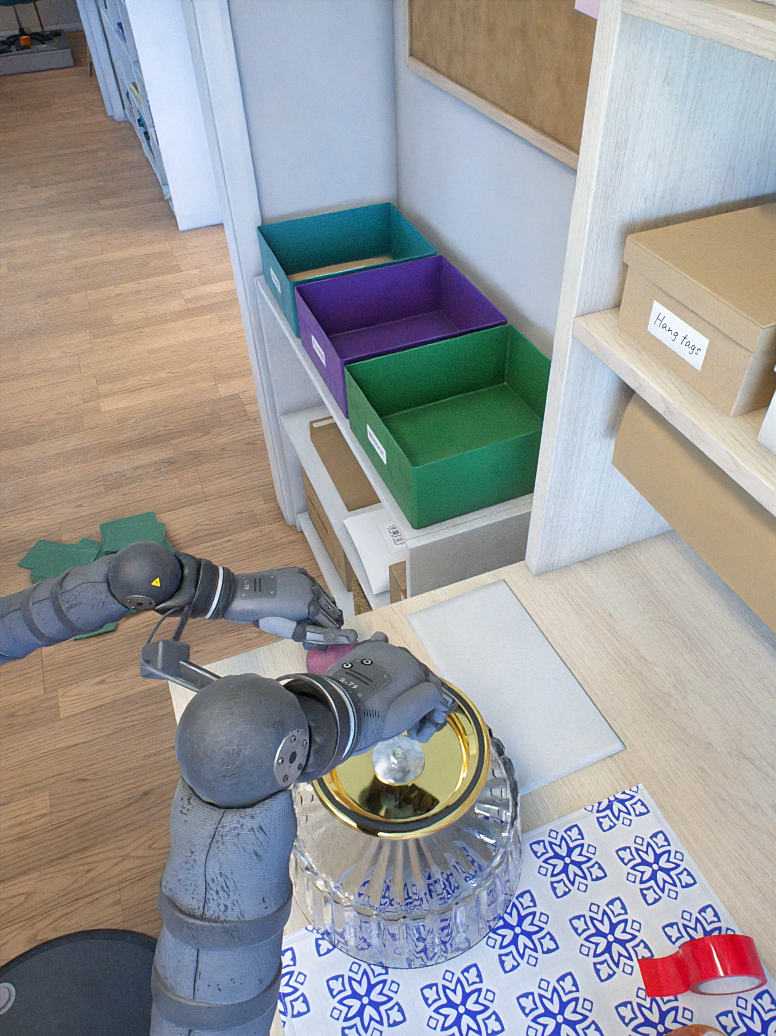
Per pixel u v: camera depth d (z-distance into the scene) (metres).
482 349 1.365
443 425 1.354
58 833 1.724
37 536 2.424
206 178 3.958
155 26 3.450
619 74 0.610
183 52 3.556
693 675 0.918
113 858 1.678
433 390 1.383
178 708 0.912
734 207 0.744
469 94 1.316
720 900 0.734
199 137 3.818
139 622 2.156
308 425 2.034
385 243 1.832
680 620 0.978
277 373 1.982
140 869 1.659
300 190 1.741
